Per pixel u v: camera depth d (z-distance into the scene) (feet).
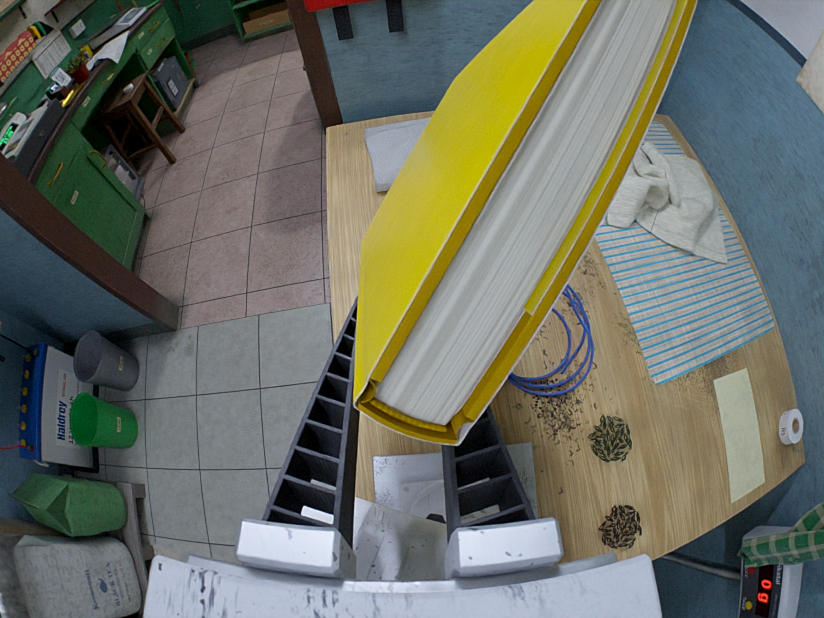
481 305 0.265
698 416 1.383
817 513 0.842
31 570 1.464
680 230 1.640
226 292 4.852
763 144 1.317
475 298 0.263
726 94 1.463
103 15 4.046
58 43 3.056
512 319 0.272
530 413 1.458
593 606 0.184
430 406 0.289
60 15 2.749
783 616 0.769
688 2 0.175
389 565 0.474
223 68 7.296
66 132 3.013
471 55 1.832
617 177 0.230
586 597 0.190
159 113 5.391
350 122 2.226
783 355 1.431
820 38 0.517
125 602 2.588
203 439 4.128
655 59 0.209
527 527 0.257
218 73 7.220
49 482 2.466
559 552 0.238
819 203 1.010
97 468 3.894
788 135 1.089
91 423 3.713
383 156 1.954
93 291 3.300
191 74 6.664
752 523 1.575
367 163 1.967
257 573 0.244
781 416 1.303
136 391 4.378
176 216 5.461
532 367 1.526
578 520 1.281
